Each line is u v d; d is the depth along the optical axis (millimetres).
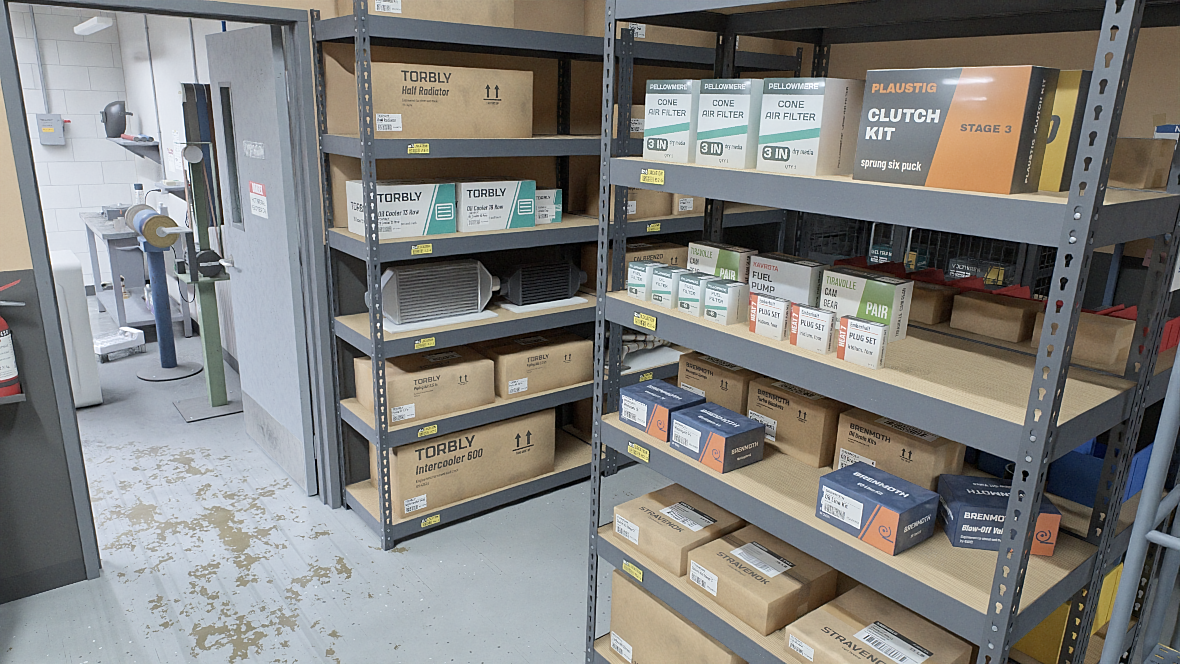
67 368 2845
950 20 2242
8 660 2565
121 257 6917
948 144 1463
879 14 1919
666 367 4052
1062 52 3627
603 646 2553
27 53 6549
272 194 3376
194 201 4310
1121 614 1337
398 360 3383
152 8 2705
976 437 1420
